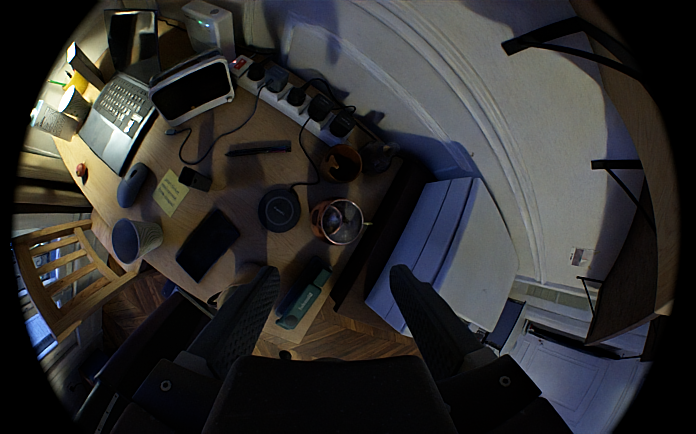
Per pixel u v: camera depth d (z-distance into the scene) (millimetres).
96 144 143
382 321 436
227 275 341
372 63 275
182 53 224
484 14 91
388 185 479
